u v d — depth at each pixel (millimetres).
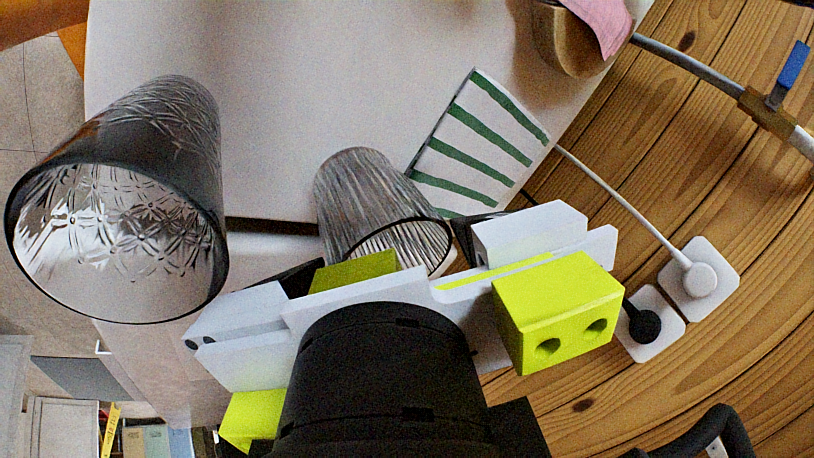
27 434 927
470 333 82
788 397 102
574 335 57
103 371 1426
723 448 145
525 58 206
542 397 366
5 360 662
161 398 386
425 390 50
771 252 148
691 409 197
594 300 54
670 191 250
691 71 193
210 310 111
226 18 111
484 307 77
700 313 204
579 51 186
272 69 144
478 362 89
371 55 163
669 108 242
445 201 298
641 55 261
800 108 103
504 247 93
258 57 135
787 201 131
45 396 1266
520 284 67
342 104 182
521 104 246
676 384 220
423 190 265
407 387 50
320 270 91
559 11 152
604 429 280
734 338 173
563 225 90
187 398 425
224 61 127
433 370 56
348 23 141
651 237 269
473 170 280
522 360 60
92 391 1531
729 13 146
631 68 276
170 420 487
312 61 151
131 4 79
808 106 93
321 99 173
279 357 84
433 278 442
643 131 274
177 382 364
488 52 191
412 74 185
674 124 239
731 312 181
